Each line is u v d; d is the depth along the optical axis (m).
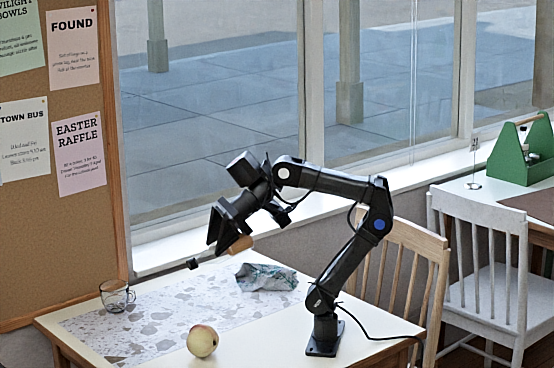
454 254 3.695
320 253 3.199
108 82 2.466
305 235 3.129
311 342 2.318
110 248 2.635
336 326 2.321
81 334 2.408
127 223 2.662
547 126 3.525
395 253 3.455
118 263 2.656
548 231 3.022
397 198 3.376
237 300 2.576
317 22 3.116
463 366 3.658
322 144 3.289
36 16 2.288
